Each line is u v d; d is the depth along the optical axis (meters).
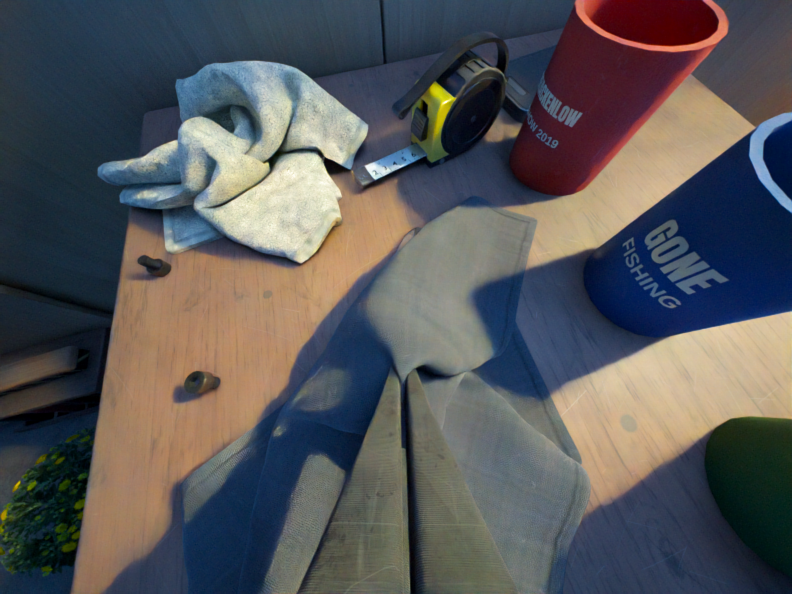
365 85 0.284
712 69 0.445
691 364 0.164
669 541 0.132
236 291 0.193
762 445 0.127
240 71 0.176
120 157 0.319
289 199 0.196
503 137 0.247
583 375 0.164
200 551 0.128
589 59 0.141
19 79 0.238
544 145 0.190
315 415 0.125
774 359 0.164
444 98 0.184
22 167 0.300
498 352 0.164
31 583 0.931
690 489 0.140
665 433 0.150
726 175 0.105
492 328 0.165
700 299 0.125
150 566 0.135
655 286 0.138
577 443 0.150
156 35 0.237
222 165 0.169
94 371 0.582
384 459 0.072
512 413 0.145
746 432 0.136
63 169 0.313
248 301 0.190
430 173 0.232
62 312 0.529
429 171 0.233
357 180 0.221
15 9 0.204
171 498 0.146
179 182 0.211
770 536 0.118
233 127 0.229
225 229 0.188
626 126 0.161
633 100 0.146
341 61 0.292
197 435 0.157
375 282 0.155
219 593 0.124
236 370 0.171
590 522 0.136
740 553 0.130
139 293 0.195
